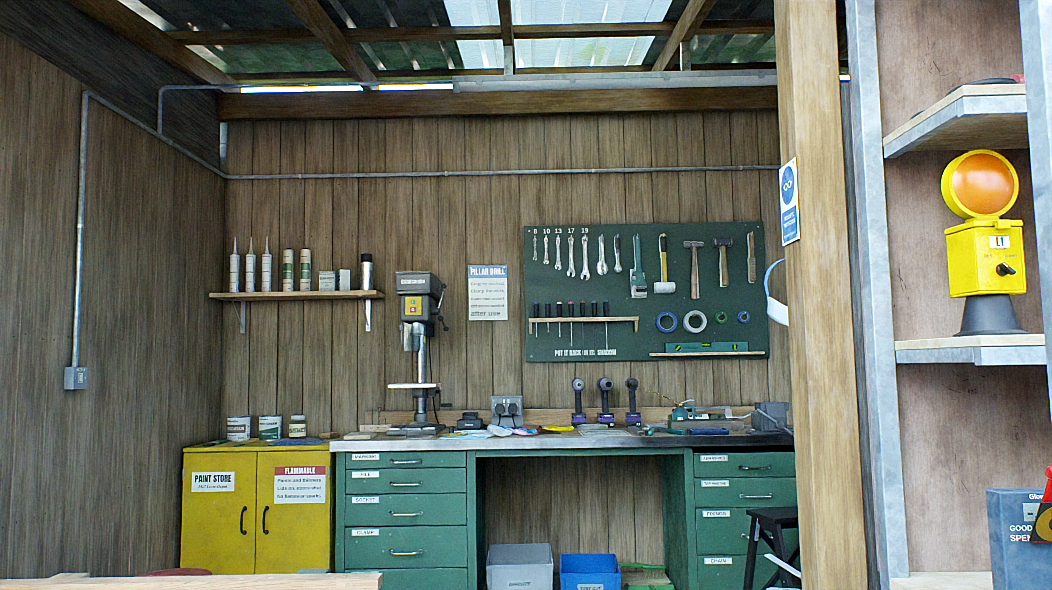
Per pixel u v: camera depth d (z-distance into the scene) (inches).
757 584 127.39
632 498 154.90
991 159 52.60
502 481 155.55
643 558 153.74
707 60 167.57
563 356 156.87
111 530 116.95
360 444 129.13
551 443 128.71
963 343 48.62
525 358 157.78
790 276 62.64
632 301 157.73
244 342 158.89
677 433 131.24
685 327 155.44
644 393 156.78
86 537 110.48
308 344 158.70
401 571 128.37
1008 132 56.21
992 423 58.60
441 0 128.85
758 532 115.93
